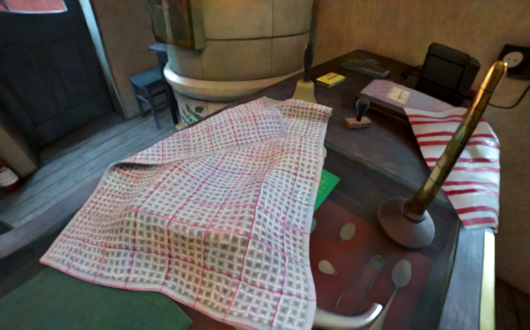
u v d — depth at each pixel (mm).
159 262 229
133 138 1930
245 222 232
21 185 1444
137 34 1834
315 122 458
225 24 636
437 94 599
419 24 763
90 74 1928
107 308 187
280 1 632
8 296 183
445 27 703
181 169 304
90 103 2061
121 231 229
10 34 1333
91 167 1635
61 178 1530
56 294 188
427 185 230
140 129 2038
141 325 181
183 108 937
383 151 400
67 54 1664
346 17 946
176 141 383
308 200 306
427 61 678
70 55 1689
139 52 1940
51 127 1815
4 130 1306
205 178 315
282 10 655
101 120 2176
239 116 417
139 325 181
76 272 207
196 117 905
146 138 1931
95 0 1405
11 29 1328
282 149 359
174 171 296
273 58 749
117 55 1785
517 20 563
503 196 834
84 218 271
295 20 709
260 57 728
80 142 1885
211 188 299
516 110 666
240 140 394
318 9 1006
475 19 623
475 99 160
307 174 327
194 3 578
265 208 256
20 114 1553
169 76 840
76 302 186
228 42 674
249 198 263
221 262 217
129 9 1653
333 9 961
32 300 182
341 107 519
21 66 1439
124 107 2072
